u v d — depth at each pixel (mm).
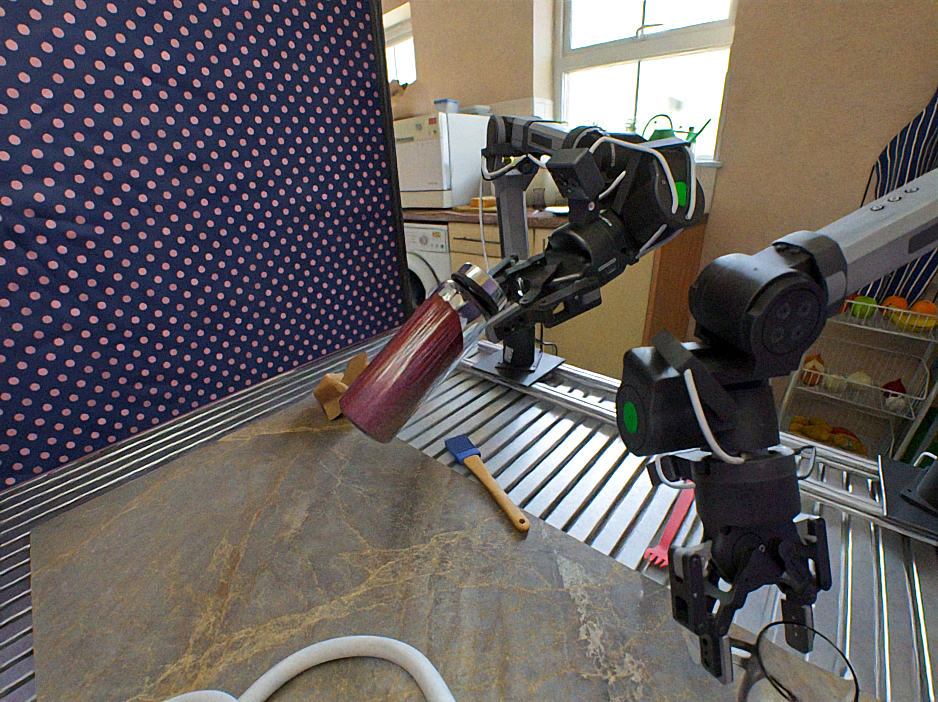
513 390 764
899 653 305
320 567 429
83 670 322
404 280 1034
